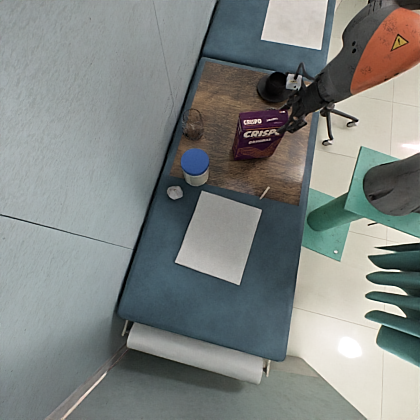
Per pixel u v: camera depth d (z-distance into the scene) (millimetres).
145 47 567
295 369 1144
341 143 1731
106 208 568
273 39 1079
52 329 467
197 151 781
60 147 370
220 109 972
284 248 817
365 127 1769
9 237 318
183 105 1044
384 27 426
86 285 560
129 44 495
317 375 1115
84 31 363
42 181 350
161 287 780
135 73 549
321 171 1668
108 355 848
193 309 761
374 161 981
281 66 1043
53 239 405
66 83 351
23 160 310
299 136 939
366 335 1379
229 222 832
